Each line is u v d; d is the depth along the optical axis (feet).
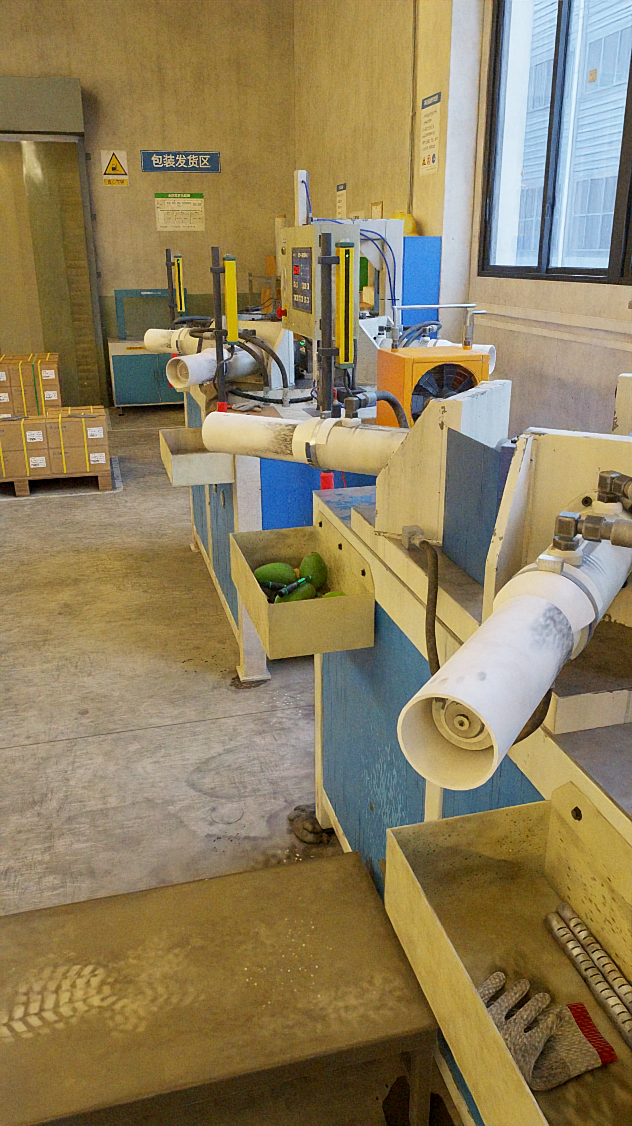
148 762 9.016
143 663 11.187
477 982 3.059
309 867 6.172
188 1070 4.653
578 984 3.047
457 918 3.352
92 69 26.342
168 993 5.135
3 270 27.438
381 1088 5.490
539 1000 2.908
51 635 12.030
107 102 26.742
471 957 3.167
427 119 16.347
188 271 29.033
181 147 27.700
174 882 7.297
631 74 11.339
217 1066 4.675
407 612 4.967
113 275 28.473
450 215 16.117
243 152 28.221
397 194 19.949
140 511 17.749
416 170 17.138
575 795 3.254
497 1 14.665
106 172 27.379
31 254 27.518
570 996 2.999
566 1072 2.687
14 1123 4.380
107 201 27.680
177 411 28.842
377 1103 5.394
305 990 5.149
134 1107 4.527
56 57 25.998
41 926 5.656
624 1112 2.594
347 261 6.474
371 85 20.951
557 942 3.208
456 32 15.061
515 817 3.421
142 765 8.964
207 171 28.125
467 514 4.590
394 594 5.166
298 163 28.401
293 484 10.024
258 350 11.078
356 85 22.026
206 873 7.399
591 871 3.192
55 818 8.137
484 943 3.231
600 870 3.129
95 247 28.047
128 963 5.356
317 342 10.084
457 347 9.629
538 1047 2.728
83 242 27.775
